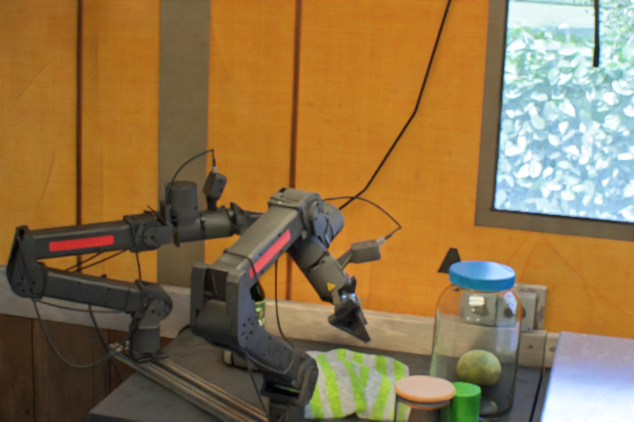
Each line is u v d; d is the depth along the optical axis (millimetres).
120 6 2643
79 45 2685
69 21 2684
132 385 2303
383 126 2549
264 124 2618
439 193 2548
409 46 2498
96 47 2680
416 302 2615
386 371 2403
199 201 2691
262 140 2627
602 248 2481
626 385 2101
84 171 2753
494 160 2500
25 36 2721
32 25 2710
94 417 2166
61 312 2746
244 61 2598
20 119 2769
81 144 2737
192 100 2643
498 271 2188
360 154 2574
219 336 1805
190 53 2621
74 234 2272
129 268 2777
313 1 2528
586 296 2511
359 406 2193
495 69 2458
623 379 2130
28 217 2819
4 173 2812
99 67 2689
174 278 2749
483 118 2486
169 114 2664
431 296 2602
